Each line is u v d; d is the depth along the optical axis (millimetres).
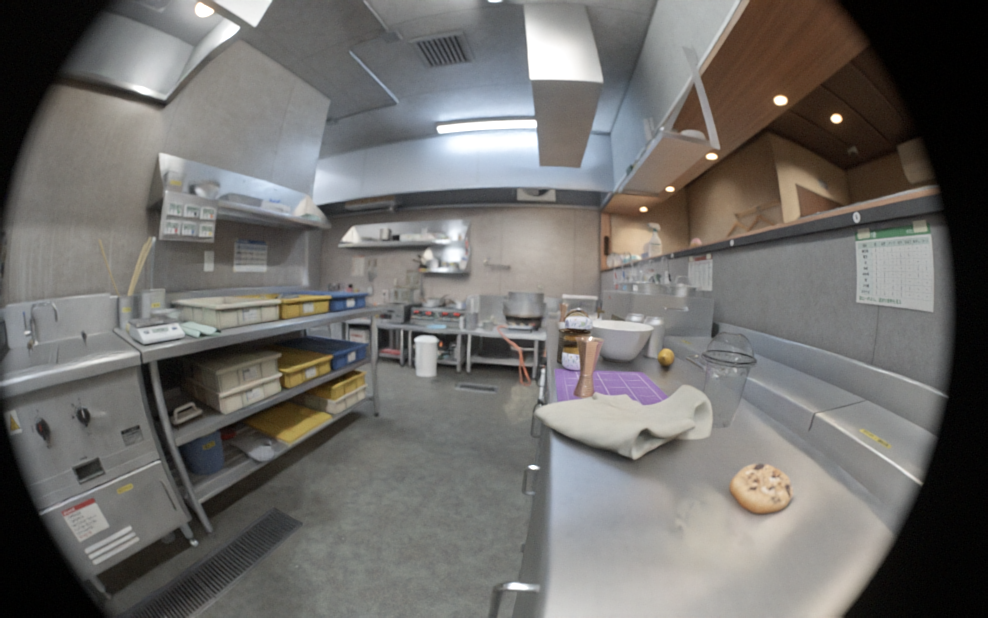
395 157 3170
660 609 96
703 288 1059
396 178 3187
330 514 1012
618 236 3418
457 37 1411
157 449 511
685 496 212
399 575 746
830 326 337
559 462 312
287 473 1230
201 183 995
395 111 2460
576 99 1258
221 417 884
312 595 562
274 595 500
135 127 576
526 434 1929
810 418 217
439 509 1157
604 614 106
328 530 910
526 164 2866
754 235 653
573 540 186
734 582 88
